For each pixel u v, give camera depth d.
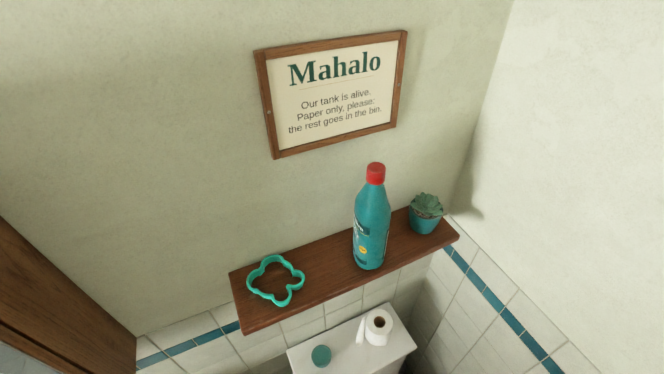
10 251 0.386
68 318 0.460
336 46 0.454
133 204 0.473
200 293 0.676
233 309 0.763
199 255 0.604
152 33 0.351
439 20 0.523
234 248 0.638
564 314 0.661
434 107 0.652
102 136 0.393
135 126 0.406
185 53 0.381
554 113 0.564
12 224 0.403
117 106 0.381
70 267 0.486
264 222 0.631
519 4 0.563
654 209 0.454
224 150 0.491
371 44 0.484
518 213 0.712
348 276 0.667
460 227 0.929
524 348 0.801
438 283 1.138
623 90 0.450
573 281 0.620
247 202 0.579
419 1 0.484
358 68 0.500
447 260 1.042
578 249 0.592
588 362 0.627
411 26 0.506
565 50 0.512
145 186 0.464
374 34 0.473
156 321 0.666
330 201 0.684
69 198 0.420
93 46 0.332
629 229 0.495
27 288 0.396
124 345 0.602
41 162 0.376
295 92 0.476
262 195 0.585
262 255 0.692
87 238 0.470
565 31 0.503
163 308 0.651
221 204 0.554
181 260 0.591
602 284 0.563
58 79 0.334
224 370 0.949
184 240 0.564
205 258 0.617
